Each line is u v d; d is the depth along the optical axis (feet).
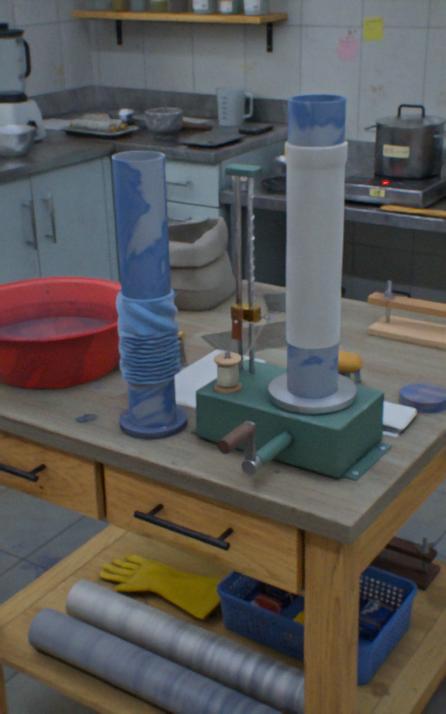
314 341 4.571
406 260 12.437
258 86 12.790
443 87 11.452
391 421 5.066
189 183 11.492
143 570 7.033
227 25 12.753
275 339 6.267
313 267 4.429
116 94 14.052
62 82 13.782
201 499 4.781
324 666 4.751
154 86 13.709
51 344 5.422
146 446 4.966
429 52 11.411
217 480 4.638
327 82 12.232
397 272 12.565
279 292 7.111
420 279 12.418
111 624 6.343
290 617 6.576
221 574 7.051
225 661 5.901
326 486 4.562
